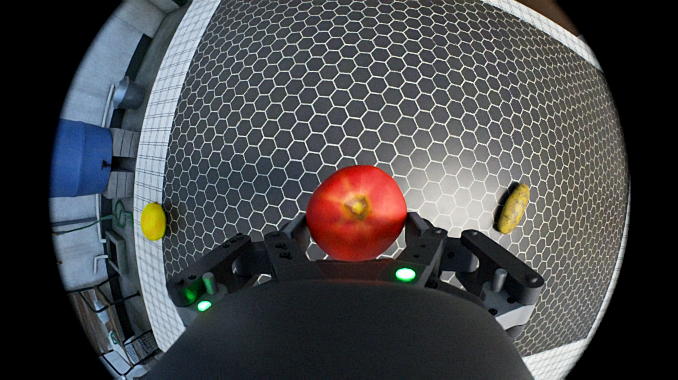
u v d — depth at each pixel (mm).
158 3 1071
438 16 337
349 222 126
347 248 127
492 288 64
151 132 439
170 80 427
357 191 132
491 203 344
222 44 401
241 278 106
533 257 331
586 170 296
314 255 388
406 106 358
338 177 138
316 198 137
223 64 401
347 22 363
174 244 435
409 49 351
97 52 765
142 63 1334
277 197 393
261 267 110
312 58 375
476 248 85
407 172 363
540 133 319
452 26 334
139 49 1222
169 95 427
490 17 316
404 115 359
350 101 370
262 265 110
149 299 471
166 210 434
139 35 1127
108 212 1386
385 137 365
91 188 878
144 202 449
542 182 324
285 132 387
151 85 1301
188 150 418
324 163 380
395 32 352
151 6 1051
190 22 418
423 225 120
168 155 428
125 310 1513
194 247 425
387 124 364
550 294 321
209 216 415
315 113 379
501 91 329
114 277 1381
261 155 394
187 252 429
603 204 284
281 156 389
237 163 401
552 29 280
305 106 380
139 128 1325
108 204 1381
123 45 1004
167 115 428
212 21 405
